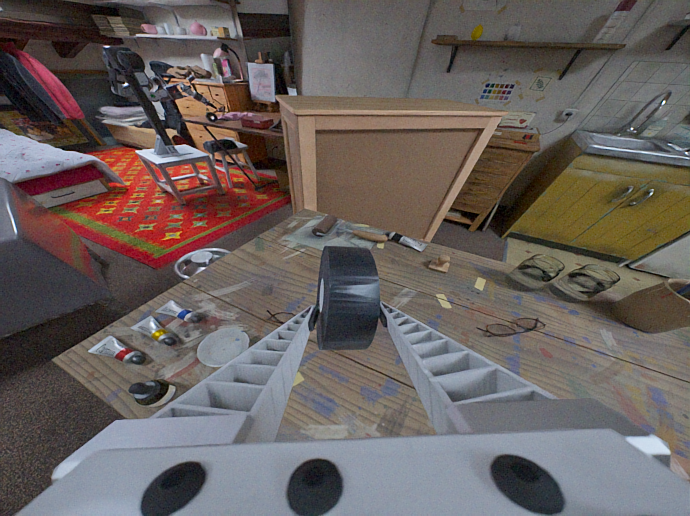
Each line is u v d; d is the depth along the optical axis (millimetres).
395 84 1956
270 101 2368
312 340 463
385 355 446
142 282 1426
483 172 1673
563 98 1613
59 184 1982
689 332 520
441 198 1263
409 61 1812
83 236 1740
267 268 616
